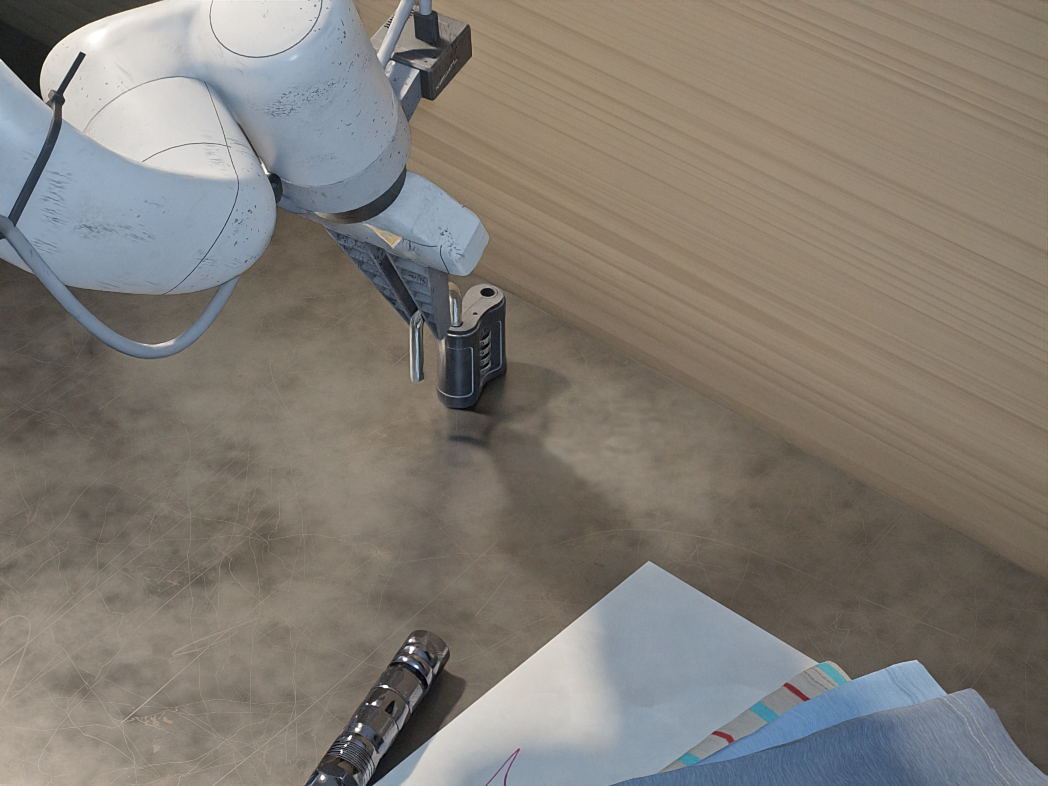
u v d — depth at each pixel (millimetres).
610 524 1353
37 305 1501
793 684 1236
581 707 1242
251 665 1262
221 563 1322
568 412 1429
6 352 1464
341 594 1305
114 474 1378
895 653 1278
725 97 1321
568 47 1387
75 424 1412
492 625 1288
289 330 1486
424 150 1525
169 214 1022
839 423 1390
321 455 1394
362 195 1170
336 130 1115
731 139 1335
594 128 1406
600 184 1427
